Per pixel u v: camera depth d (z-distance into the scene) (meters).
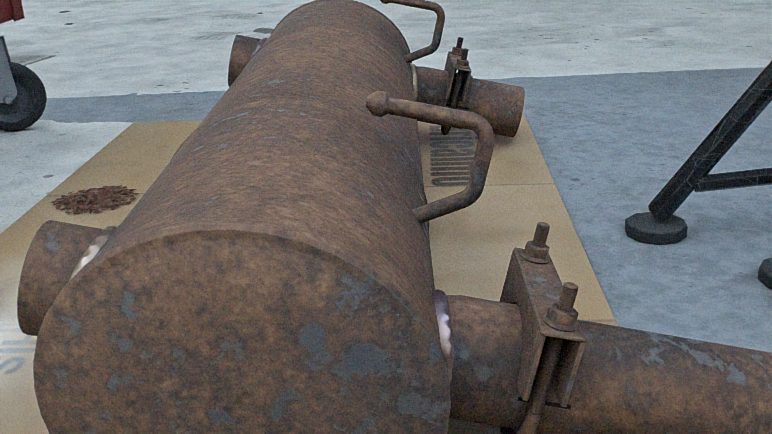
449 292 0.700
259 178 0.440
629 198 0.903
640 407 0.456
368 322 0.388
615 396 0.454
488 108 1.054
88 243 0.458
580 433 0.469
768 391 0.462
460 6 2.324
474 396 0.451
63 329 0.391
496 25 2.000
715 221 0.835
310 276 0.380
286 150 0.489
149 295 0.383
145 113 1.334
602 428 0.462
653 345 0.469
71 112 1.359
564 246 0.778
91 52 1.871
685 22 1.936
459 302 0.468
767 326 0.640
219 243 0.376
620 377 0.456
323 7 1.045
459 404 0.455
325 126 0.551
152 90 1.487
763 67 1.469
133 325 0.387
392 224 0.462
